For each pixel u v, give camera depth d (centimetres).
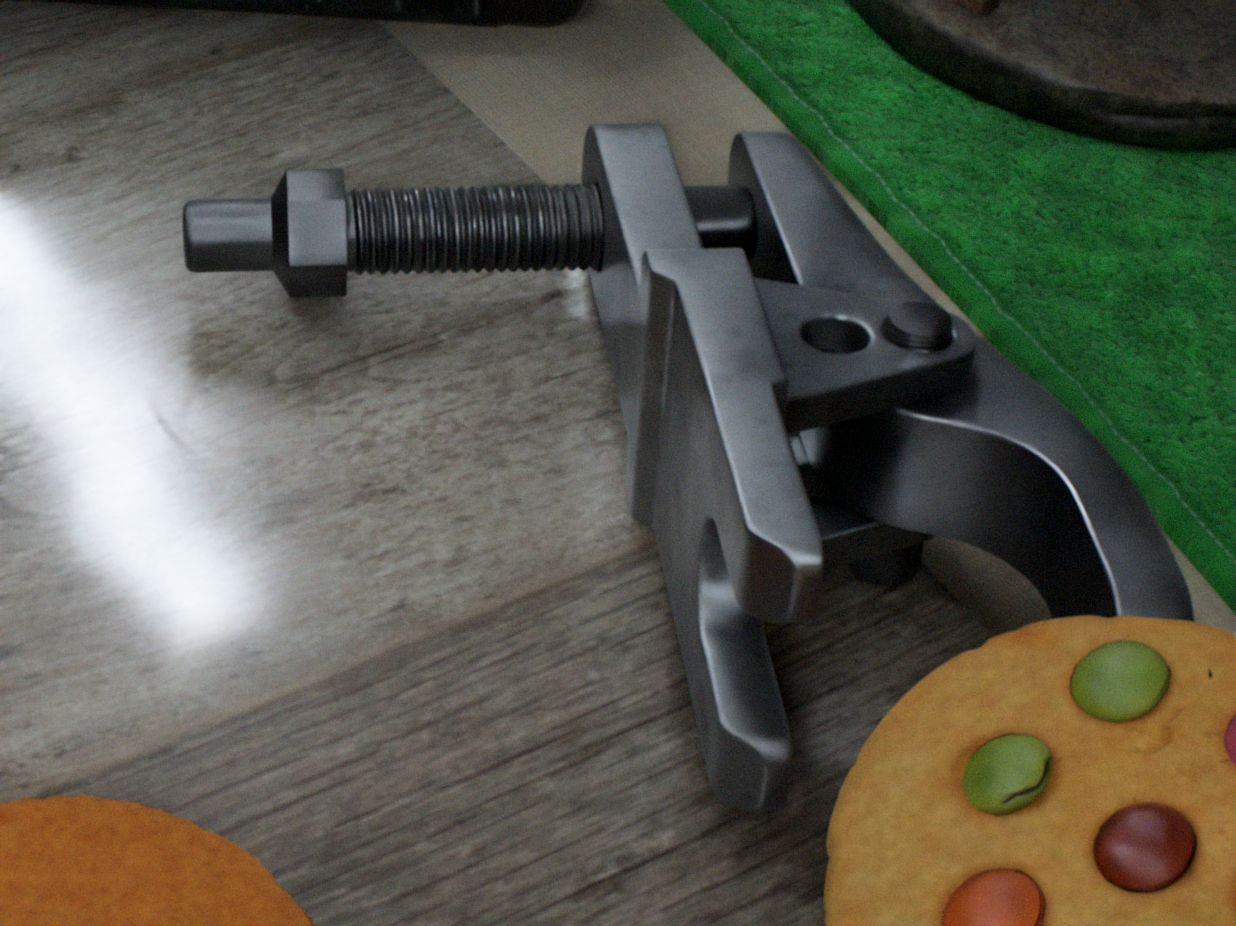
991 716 31.3
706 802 39.1
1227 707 29.9
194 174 51.6
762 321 38.9
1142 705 30.2
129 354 47.6
